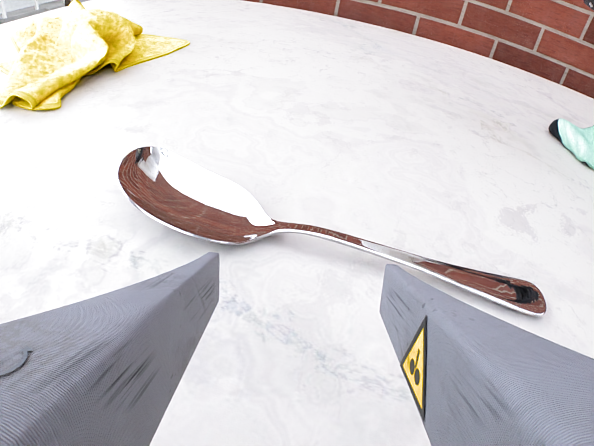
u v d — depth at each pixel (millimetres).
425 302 75
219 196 207
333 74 432
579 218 264
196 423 118
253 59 438
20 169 212
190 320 82
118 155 237
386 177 261
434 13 776
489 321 62
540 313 171
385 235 211
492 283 182
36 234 172
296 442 118
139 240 181
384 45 621
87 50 343
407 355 80
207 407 124
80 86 323
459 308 70
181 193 201
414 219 227
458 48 764
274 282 174
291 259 187
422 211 235
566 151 381
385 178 260
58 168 218
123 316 55
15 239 167
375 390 137
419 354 72
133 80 344
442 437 55
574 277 206
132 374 50
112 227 185
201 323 92
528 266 208
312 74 420
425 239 214
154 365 59
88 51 343
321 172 254
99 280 158
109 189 209
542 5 680
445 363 59
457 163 298
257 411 125
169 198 195
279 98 347
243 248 188
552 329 170
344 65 471
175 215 187
